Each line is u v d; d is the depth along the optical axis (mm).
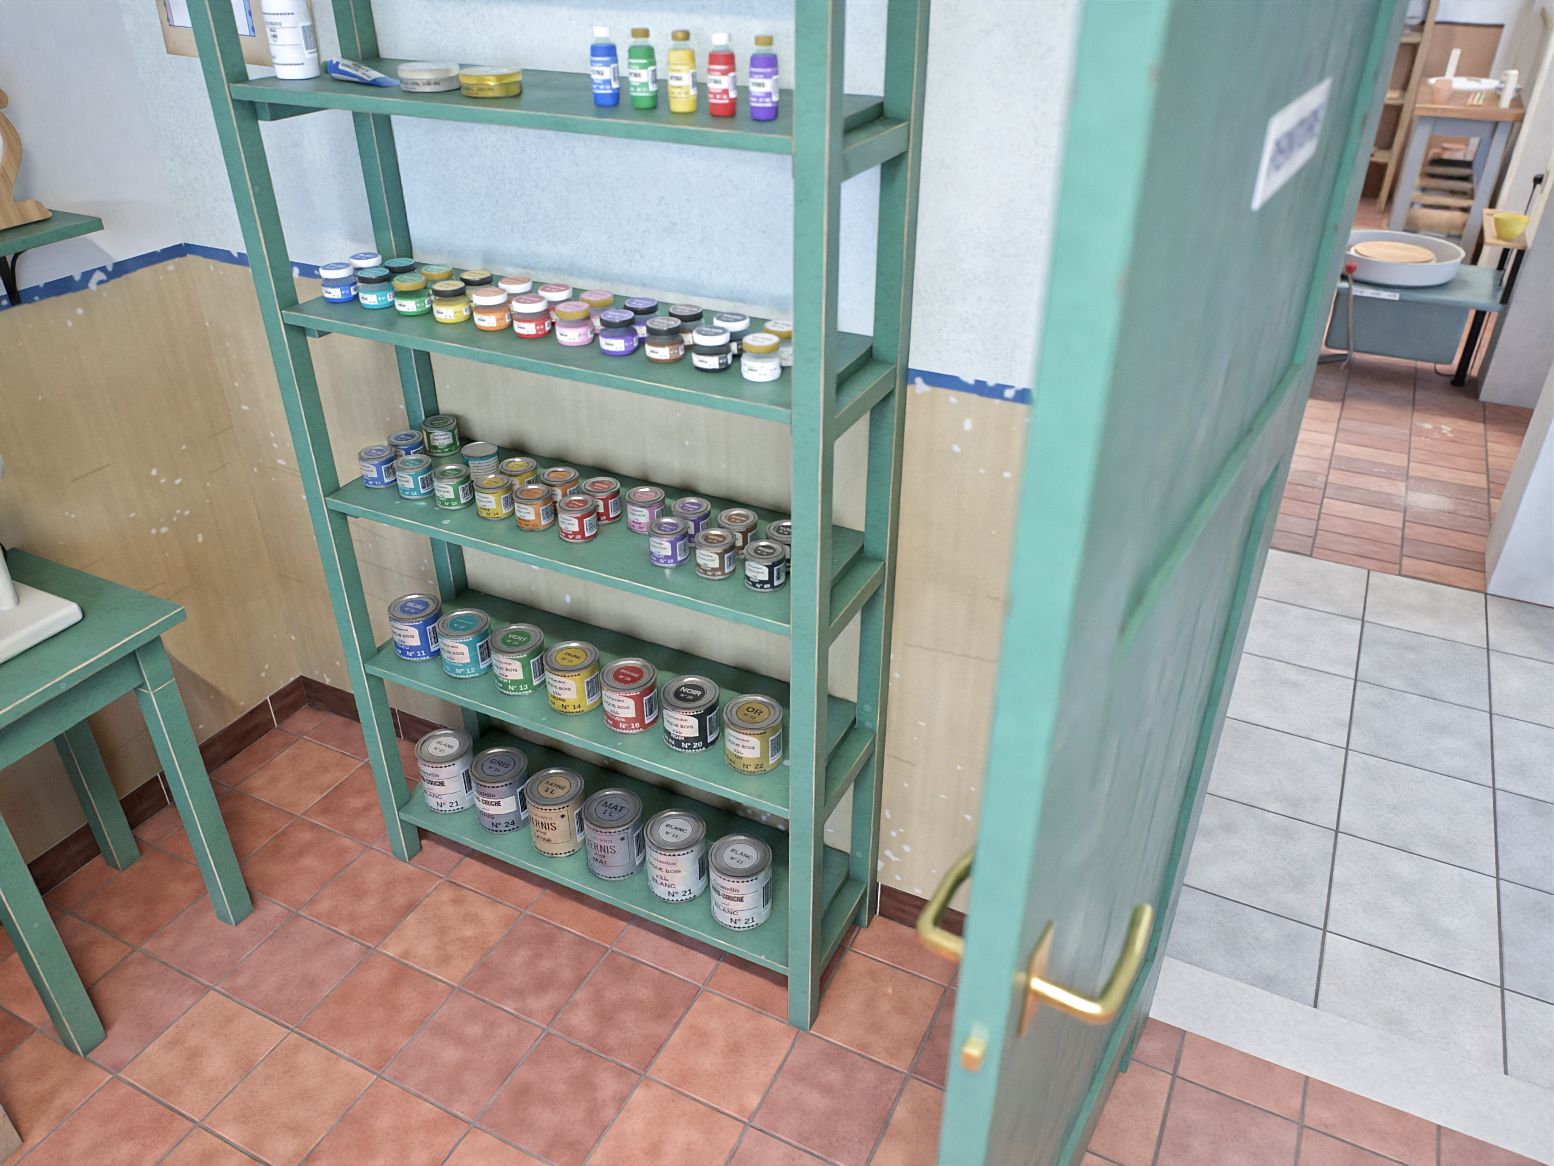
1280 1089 1917
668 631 2129
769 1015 2046
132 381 2197
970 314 1573
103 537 2220
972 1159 896
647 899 2090
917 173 1498
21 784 2188
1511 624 3098
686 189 1679
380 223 1917
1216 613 1318
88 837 2344
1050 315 554
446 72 1508
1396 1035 2006
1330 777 2577
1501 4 6435
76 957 2156
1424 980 2104
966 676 1868
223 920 2223
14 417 2014
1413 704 2802
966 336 1591
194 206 2164
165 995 2082
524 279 1717
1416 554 3418
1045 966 864
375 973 2123
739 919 2012
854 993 2083
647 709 1913
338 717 2769
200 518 2408
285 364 1801
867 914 2188
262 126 1993
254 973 2124
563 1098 1905
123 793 2397
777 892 2103
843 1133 1851
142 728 2401
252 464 2460
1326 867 2344
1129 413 611
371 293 1741
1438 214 5743
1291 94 823
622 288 1813
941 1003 2067
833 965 2137
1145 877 1446
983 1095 853
